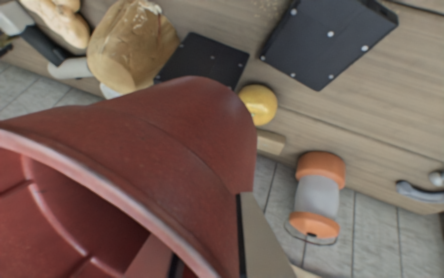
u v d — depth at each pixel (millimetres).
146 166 69
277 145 430
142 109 104
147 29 290
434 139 315
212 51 299
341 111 333
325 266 423
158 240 67
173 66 275
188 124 109
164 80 262
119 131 77
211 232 71
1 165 120
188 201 70
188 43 300
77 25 347
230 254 75
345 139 378
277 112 385
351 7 204
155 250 64
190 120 113
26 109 540
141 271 59
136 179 63
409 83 264
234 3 261
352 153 401
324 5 210
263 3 249
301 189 409
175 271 59
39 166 139
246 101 324
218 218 77
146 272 58
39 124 70
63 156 52
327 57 250
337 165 408
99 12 345
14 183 133
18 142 54
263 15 260
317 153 424
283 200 481
